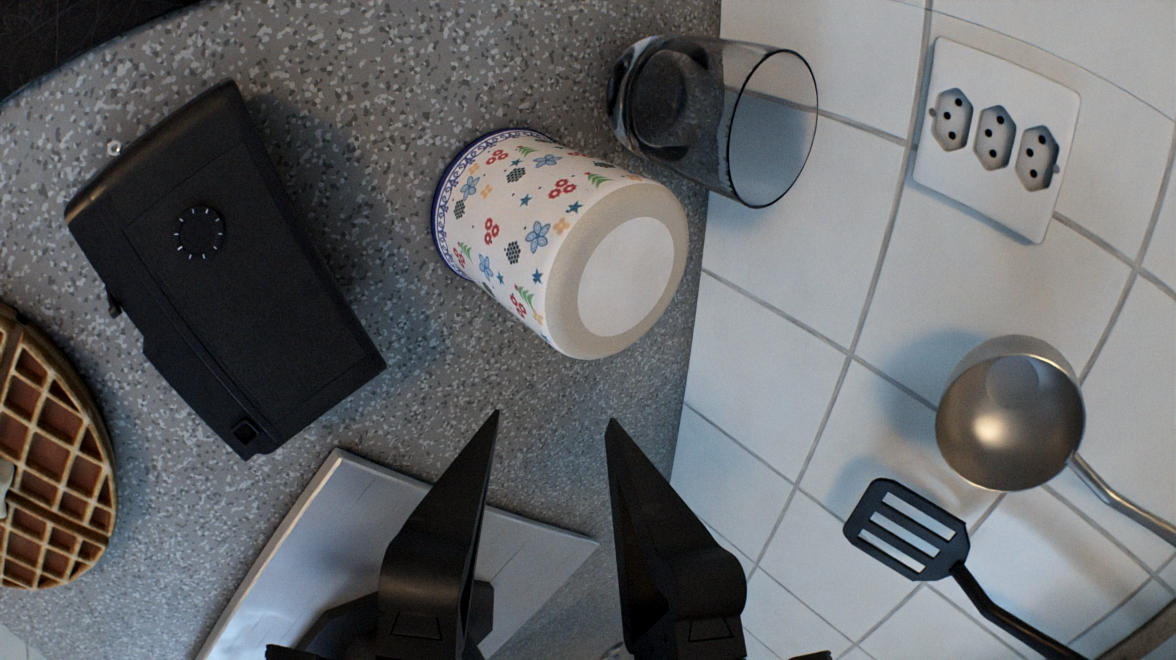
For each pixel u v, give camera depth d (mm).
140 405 177
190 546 223
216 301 149
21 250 108
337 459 260
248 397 173
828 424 367
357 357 200
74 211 98
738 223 363
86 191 100
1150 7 76
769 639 552
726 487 505
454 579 109
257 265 154
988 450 211
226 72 145
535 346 335
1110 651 168
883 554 307
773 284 360
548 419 381
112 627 192
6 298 108
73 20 84
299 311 173
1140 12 83
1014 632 210
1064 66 138
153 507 198
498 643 507
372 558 313
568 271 186
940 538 264
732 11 281
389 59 188
